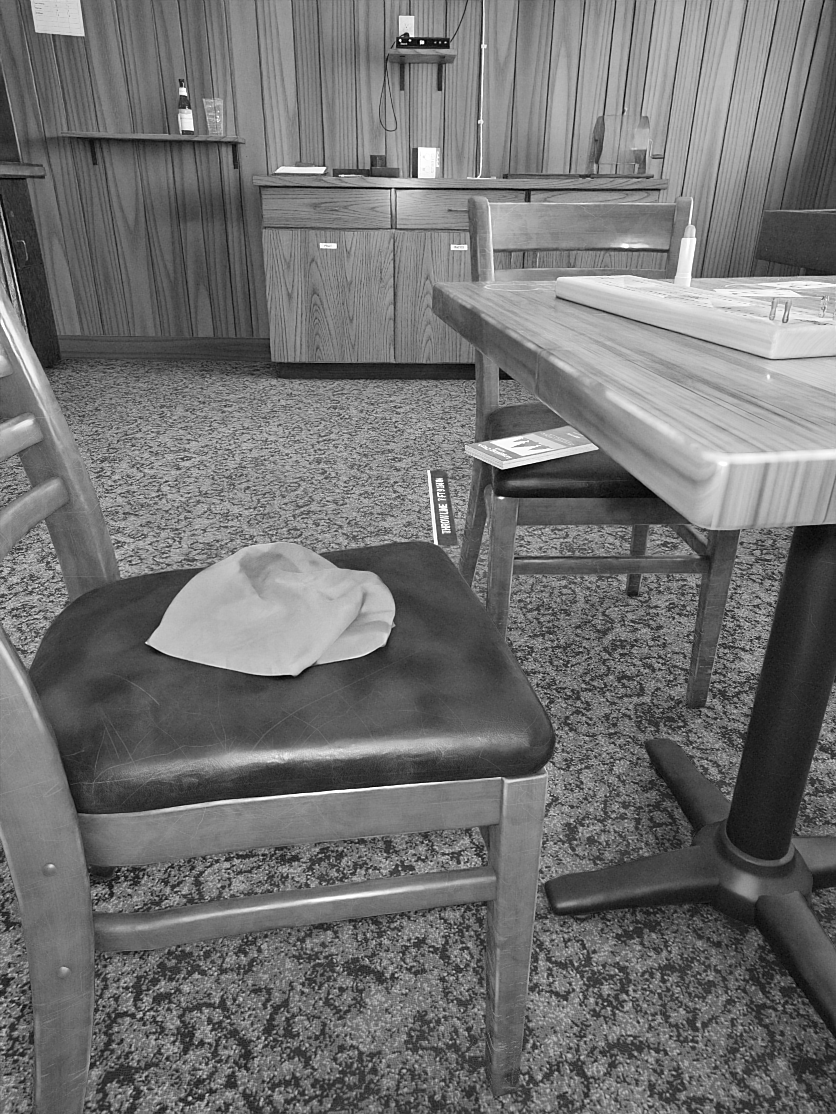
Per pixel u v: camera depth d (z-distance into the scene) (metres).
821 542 0.833
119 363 4.191
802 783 0.966
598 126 3.607
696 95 3.834
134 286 4.138
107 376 3.906
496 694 0.675
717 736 1.382
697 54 3.761
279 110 3.815
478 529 1.715
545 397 0.604
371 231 3.587
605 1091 0.843
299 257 3.625
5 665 0.526
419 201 3.537
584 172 3.956
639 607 1.804
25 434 0.781
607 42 3.730
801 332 0.571
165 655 0.721
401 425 3.173
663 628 1.718
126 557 2.019
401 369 3.920
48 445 0.810
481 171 3.942
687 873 1.031
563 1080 0.852
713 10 3.691
